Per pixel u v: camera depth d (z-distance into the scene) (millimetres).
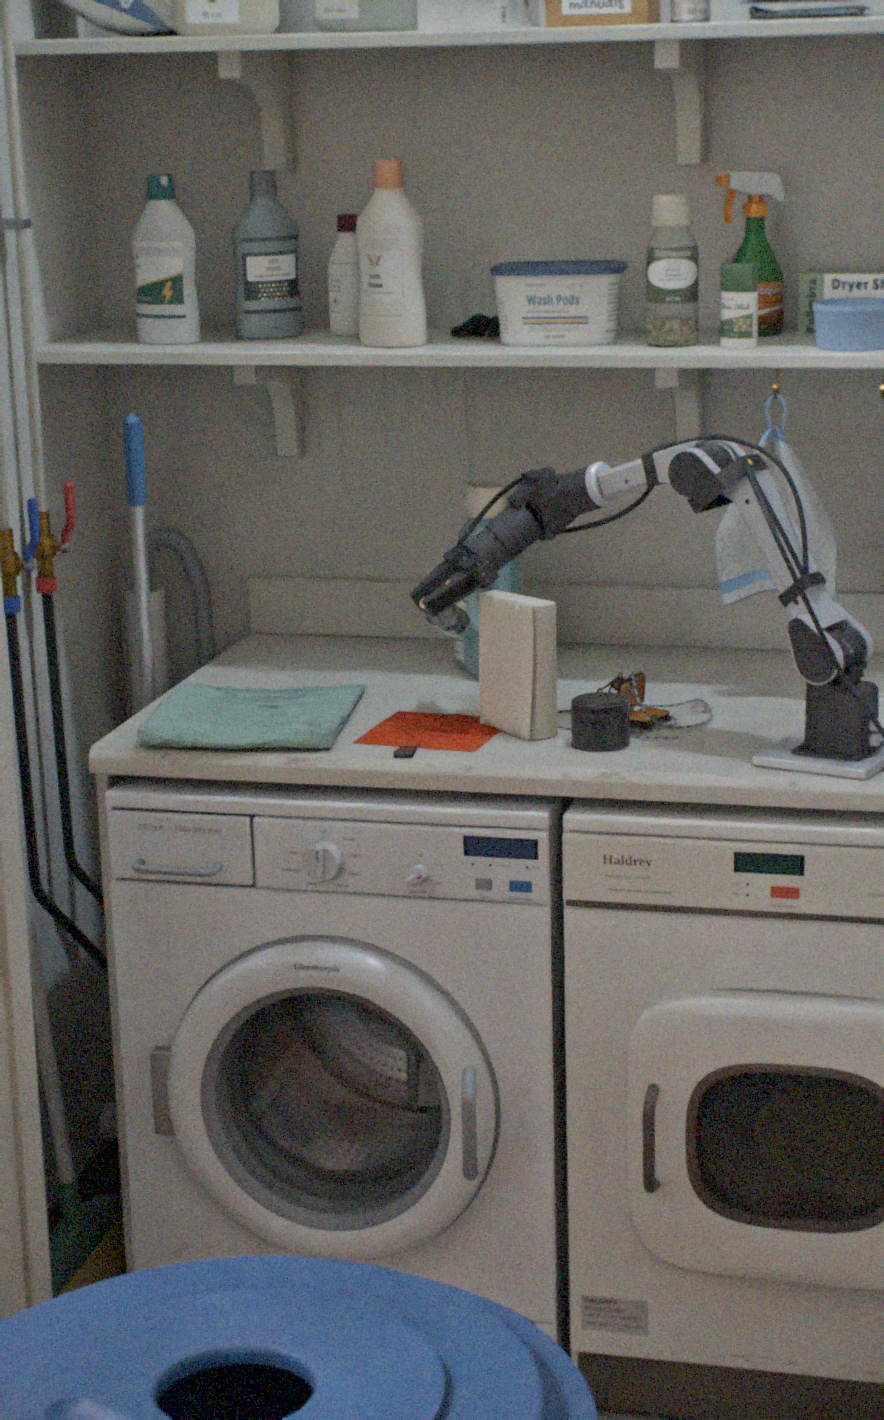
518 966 3338
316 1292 2256
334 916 3384
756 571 3525
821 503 3784
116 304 3973
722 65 3654
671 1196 3329
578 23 3441
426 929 3357
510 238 3794
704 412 3791
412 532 3952
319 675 3770
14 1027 3256
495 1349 2172
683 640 3871
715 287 3739
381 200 3585
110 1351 2168
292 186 3855
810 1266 3307
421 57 3757
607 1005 3322
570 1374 2182
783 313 3640
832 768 3198
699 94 3621
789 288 3713
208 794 3394
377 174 3583
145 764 3405
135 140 3896
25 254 3601
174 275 3696
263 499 3998
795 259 3700
